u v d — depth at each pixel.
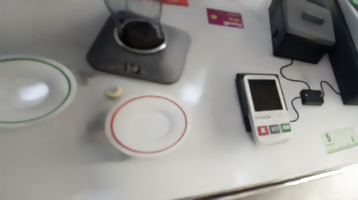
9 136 0.228
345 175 1.655
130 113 0.308
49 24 0.289
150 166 0.307
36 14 0.283
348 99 0.581
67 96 0.266
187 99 0.375
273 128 0.408
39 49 0.273
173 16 0.416
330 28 0.529
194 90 0.388
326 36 0.512
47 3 0.296
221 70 0.436
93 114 0.287
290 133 0.430
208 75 0.415
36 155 0.237
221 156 0.374
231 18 0.499
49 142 0.249
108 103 0.302
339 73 0.607
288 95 0.512
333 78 0.630
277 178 0.420
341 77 0.601
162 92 0.354
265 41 0.535
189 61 0.403
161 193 0.303
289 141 0.467
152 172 0.305
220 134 0.387
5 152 0.222
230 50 0.466
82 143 0.268
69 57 0.292
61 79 0.269
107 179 0.271
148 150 0.303
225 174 0.367
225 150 0.382
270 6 0.558
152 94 0.331
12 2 0.270
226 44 0.466
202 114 0.381
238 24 0.505
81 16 0.319
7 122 0.223
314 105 0.543
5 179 0.214
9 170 0.219
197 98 0.386
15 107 0.237
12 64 0.243
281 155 0.443
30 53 0.265
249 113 0.408
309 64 0.595
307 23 0.485
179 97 0.368
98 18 0.333
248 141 0.414
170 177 0.317
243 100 0.407
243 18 0.522
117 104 0.297
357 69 0.545
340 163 0.524
